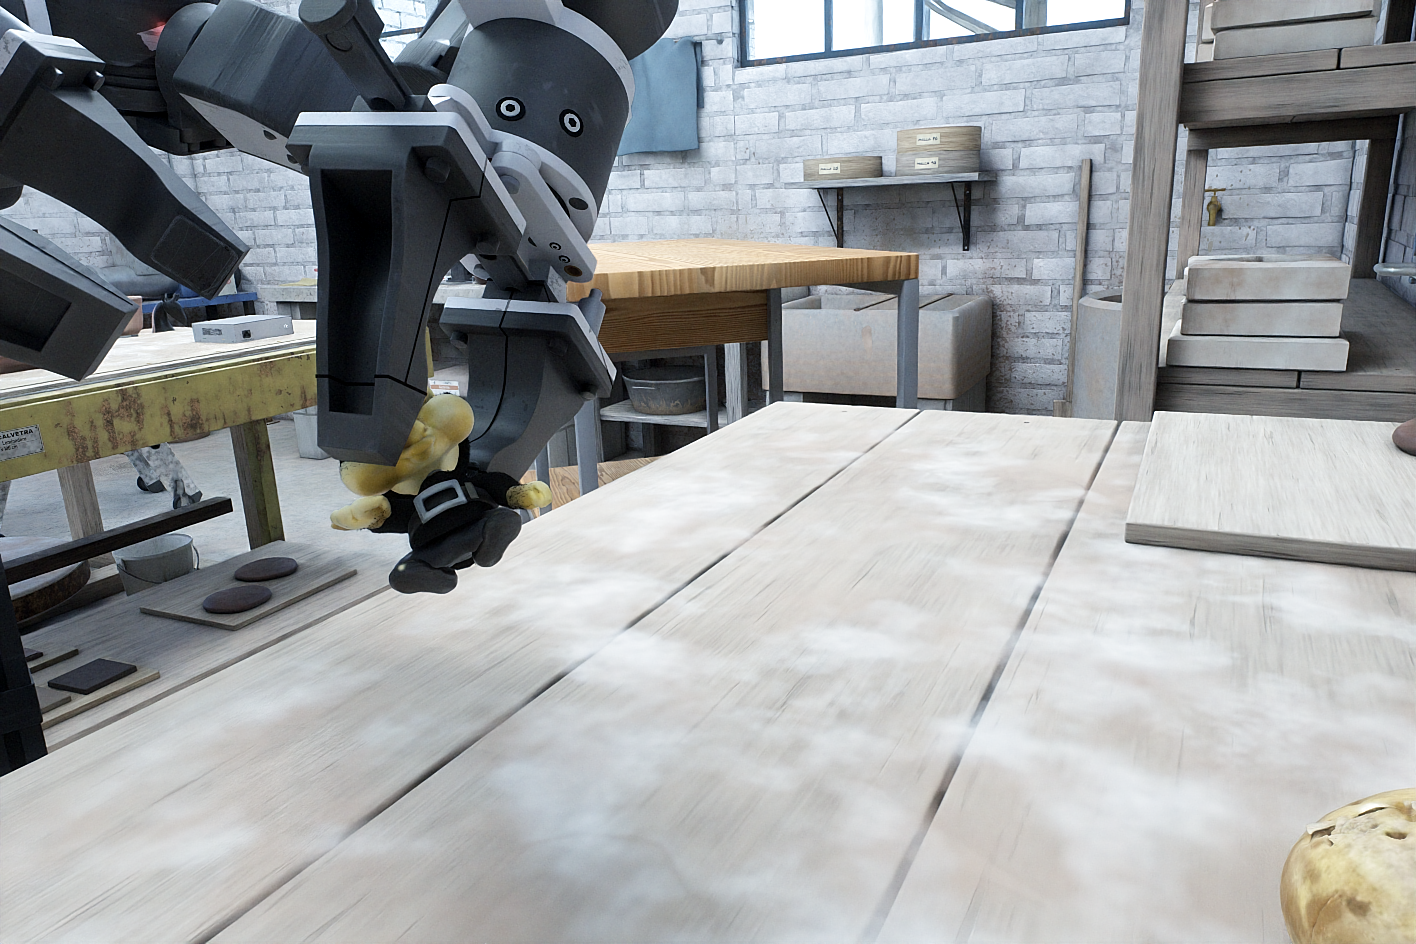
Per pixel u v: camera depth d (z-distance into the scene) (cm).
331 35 22.7
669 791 36.5
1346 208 305.4
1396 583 52.4
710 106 390.2
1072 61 329.0
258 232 521.6
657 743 39.8
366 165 23.7
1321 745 37.8
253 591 227.6
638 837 34.0
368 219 25.7
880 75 357.8
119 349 206.1
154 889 32.4
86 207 29.2
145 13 54.6
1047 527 63.1
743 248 176.4
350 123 24.3
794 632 49.4
